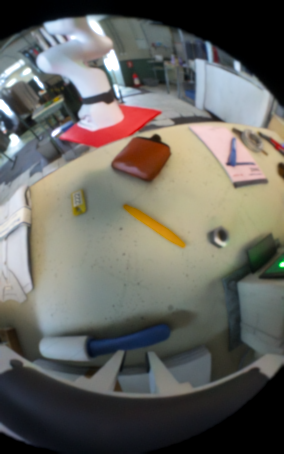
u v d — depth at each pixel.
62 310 0.212
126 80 1.961
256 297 0.073
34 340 0.212
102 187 0.251
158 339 0.135
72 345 0.152
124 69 1.569
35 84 1.221
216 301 0.136
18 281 0.256
